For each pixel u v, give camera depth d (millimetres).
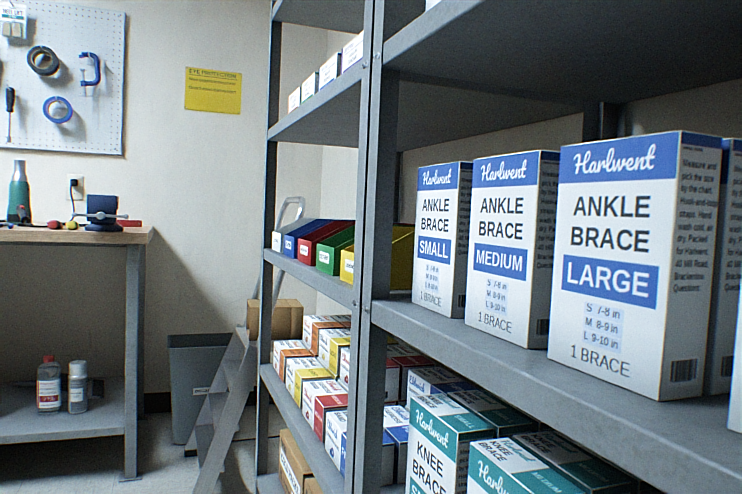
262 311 1670
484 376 490
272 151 1646
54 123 2318
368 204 780
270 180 1651
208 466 1766
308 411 1225
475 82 872
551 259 516
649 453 319
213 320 2639
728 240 387
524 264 522
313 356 1530
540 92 918
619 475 550
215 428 1795
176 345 2412
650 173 385
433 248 703
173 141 2516
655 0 481
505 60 695
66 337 2413
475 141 1383
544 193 508
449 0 567
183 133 2529
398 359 1220
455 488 651
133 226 2254
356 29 1665
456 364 538
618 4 496
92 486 1868
